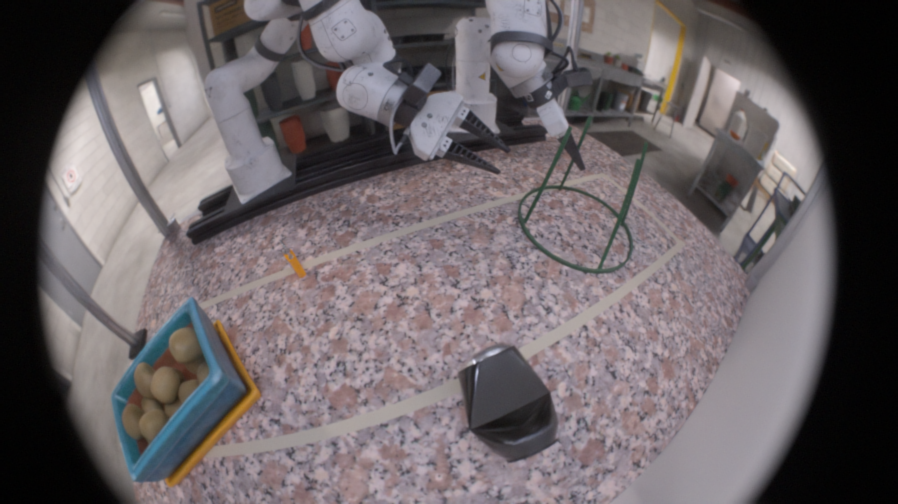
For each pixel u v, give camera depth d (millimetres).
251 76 342
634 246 398
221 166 2544
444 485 200
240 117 355
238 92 325
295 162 534
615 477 178
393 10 1687
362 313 334
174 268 396
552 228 429
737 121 1133
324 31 234
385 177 543
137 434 117
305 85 1655
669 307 312
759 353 135
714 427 126
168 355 219
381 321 326
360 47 272
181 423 145
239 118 355
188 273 386
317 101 1713
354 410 253
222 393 193
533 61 267
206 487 153
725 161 1810
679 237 413
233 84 306
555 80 331
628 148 2449
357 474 206
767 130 971
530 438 183
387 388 271
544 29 236
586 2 1956
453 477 205
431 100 342
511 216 450
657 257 379
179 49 3083
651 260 375
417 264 385
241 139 382
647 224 437
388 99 315
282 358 290
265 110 1789
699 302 309
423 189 508
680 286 334
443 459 219
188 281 372
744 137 1371
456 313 331
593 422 228
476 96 530
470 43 430
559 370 274
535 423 196
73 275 872
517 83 331
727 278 333
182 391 181
